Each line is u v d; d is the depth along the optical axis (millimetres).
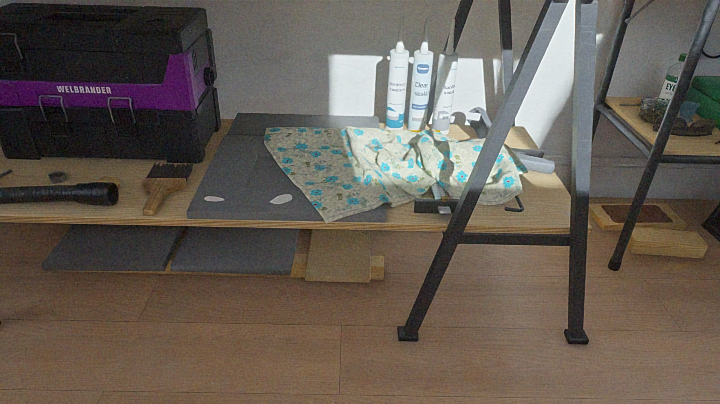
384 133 1320
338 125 1386
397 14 1427
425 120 1393
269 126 1368
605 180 1692
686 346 1178
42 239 1447
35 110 1151
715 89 1344
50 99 1129
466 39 1464
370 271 1328
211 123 1316
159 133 1186
